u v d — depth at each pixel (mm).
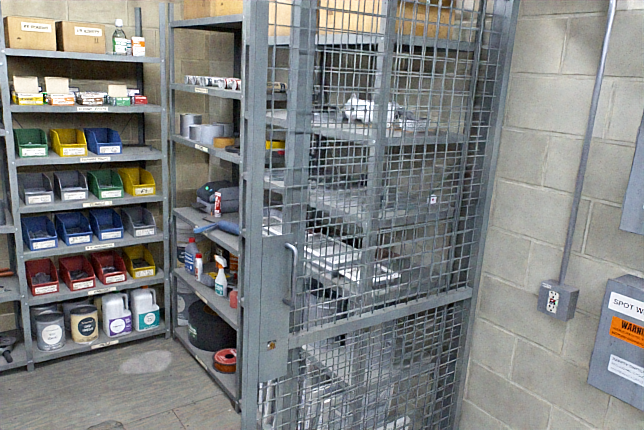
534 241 1837
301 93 1408
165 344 3526
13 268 3343
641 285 1497
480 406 2103
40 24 2827
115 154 3155
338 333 1645
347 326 1659
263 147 1336
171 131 3217
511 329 1947
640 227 1442
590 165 1649
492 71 1840
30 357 3119
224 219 3188
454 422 2135
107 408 2847
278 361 1535
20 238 2934
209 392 3036
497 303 1985
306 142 1454
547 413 1863
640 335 1471
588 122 1606
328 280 2040
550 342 1824
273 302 1473
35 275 3272
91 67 3360
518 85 1821
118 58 2995
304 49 1352
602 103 1600
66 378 3092
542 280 1824
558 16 1686
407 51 2176
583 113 1650
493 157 1866
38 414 2769
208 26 3213
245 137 2498
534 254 1839
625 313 1498
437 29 1587
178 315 3777
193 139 3038
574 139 1682
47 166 3357
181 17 3599
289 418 1670
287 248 1455
